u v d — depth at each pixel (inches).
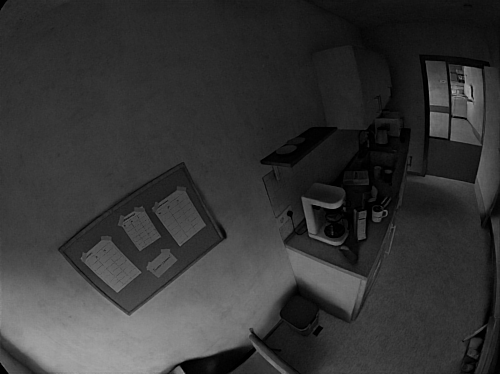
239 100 32.50
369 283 41.19
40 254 12.46
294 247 47.25
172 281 27.94
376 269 44.92
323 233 46.09
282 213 45.95
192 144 28.01
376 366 32.88
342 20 59.32
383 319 46.20
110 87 17.56
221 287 36.76
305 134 45.52
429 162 109.28
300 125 46.38
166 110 24.01
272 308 52.90
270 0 31.72
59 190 14.96
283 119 41.56
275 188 43.01
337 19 55.84
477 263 38.97
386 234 42.56
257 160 38.13
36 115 10.66
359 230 40.98
